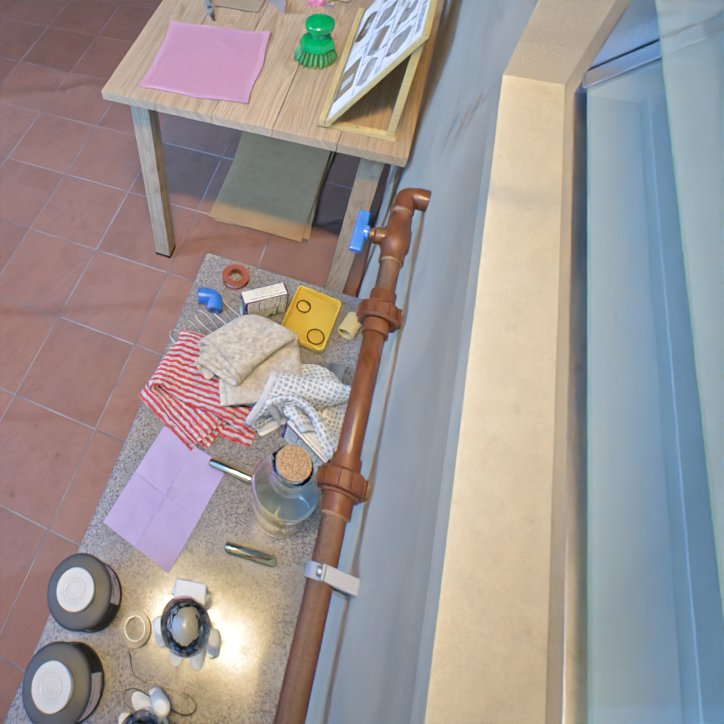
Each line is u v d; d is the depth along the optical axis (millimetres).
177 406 1000
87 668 736
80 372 1922
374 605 444
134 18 3092
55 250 2232
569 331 364
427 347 521
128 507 934
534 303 396
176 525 912
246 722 765
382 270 735
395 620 375
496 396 362
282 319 1105
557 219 434
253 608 838
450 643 292
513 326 388
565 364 356
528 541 315
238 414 982
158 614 845
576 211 415
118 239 2233
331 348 1060
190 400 995
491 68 599
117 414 1826
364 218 790
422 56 1436
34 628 1511
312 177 2298
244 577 862
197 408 995
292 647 521
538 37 493
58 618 770
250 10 1617
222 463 940
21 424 1838
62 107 2723
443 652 290
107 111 2675
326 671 566
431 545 344
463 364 386
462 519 324
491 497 329
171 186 2365
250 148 2425
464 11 1045
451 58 1039
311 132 1320
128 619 828
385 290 711
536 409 355
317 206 2230
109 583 790
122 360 1933
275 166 2352
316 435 892
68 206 2357
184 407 998
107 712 785
